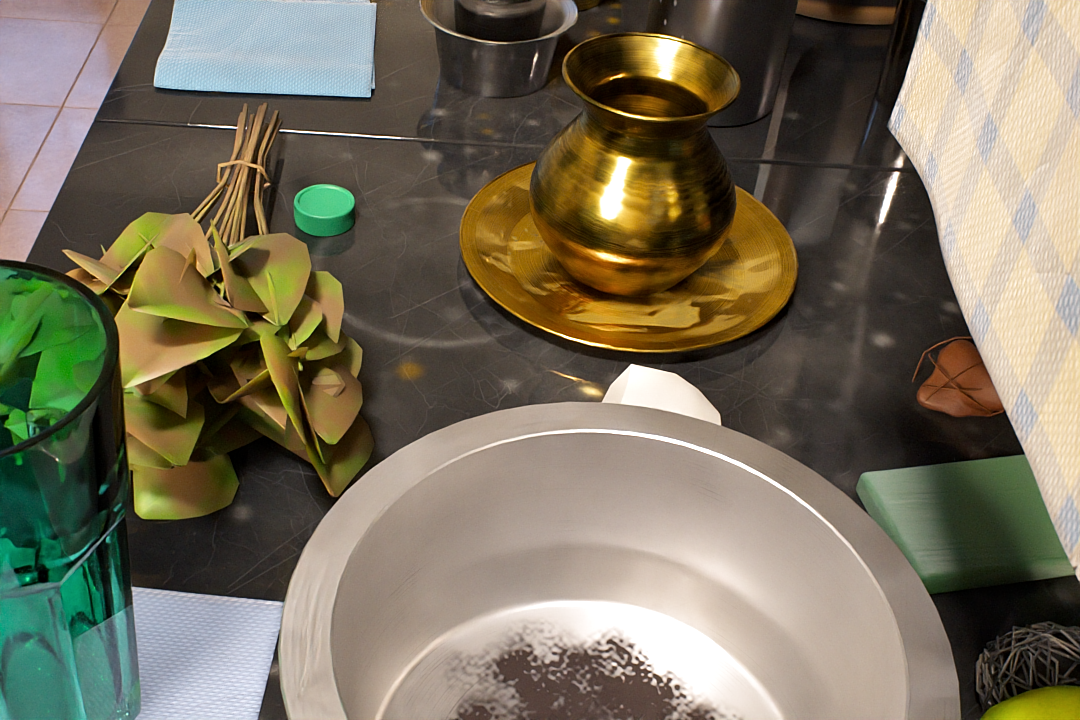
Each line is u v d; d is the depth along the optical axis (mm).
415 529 436
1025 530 525
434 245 663
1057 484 284
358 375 585
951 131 361
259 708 451
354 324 612
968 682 481
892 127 404
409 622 461
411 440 556
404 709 454
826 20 891
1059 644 462
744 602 471
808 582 439
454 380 587
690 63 617
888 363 618
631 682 465
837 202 720
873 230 702
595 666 469
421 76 793
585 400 583
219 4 835
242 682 458
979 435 584
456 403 576
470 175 714
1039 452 294
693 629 486
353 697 433
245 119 696
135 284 452
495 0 742
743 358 613
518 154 734
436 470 426
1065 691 408
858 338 630
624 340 600
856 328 636
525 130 754
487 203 676
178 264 481
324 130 739
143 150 710
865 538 416
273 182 696
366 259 650
